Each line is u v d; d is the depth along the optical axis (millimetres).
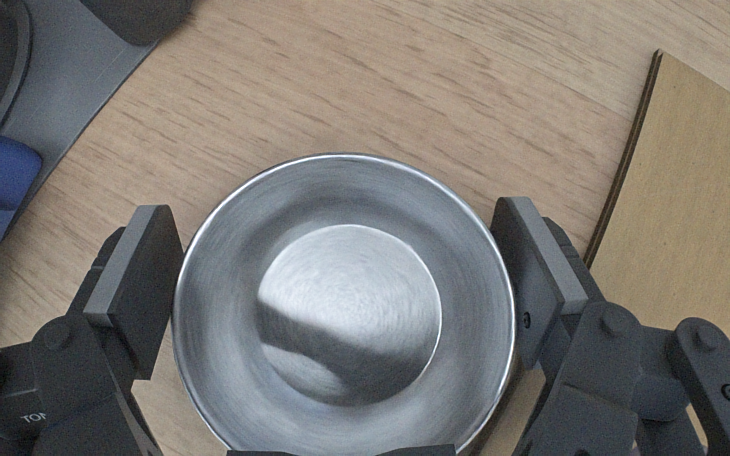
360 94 130
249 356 119
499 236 106
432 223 113
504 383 92
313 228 124
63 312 130
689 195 109
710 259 106
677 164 110
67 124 136
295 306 123
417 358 118
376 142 128
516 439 106
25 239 135
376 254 123
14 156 120
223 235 110
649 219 109
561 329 77
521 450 63
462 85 128
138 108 136
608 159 121
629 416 50
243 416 107
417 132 127
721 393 56
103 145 136
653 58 122
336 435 111
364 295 122
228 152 131
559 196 121
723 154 109
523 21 128
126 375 79
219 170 131
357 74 131
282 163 102
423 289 120
